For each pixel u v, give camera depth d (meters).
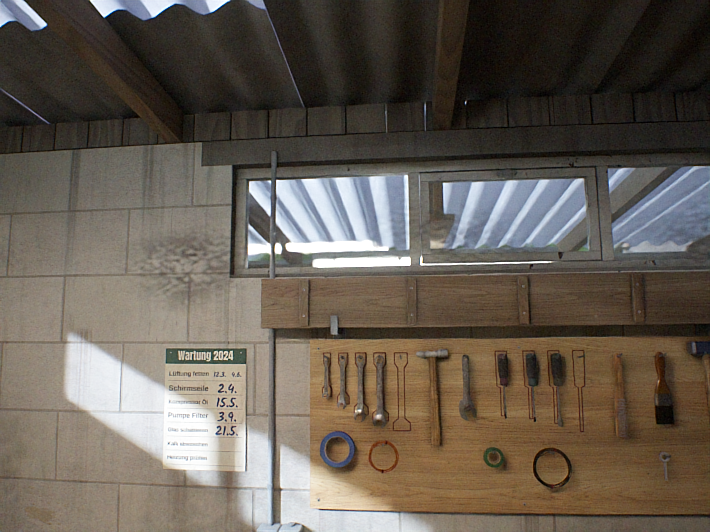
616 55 1.527
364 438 1.629
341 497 1.615
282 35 1.468
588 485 1.543
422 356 1.614
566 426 1.570
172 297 1.778
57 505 1.734
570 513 1.538
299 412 1.685
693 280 1.503
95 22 1.321
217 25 1.417
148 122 1.697
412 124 1.763
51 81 1.688
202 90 1.738
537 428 1.578
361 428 1.634
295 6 1.398
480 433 1.594
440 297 1.575
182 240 1.800
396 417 1.627
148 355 1.763
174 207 1.820
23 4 1.331
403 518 1.612
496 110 1.739
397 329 1.687
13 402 1.795
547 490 1.553
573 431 1.566
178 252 1.796
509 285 1.558
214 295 1.762
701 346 1.513
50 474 1.749
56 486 1.742
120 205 1.841
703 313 1.489
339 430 1.640
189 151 1.838
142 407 1.743
